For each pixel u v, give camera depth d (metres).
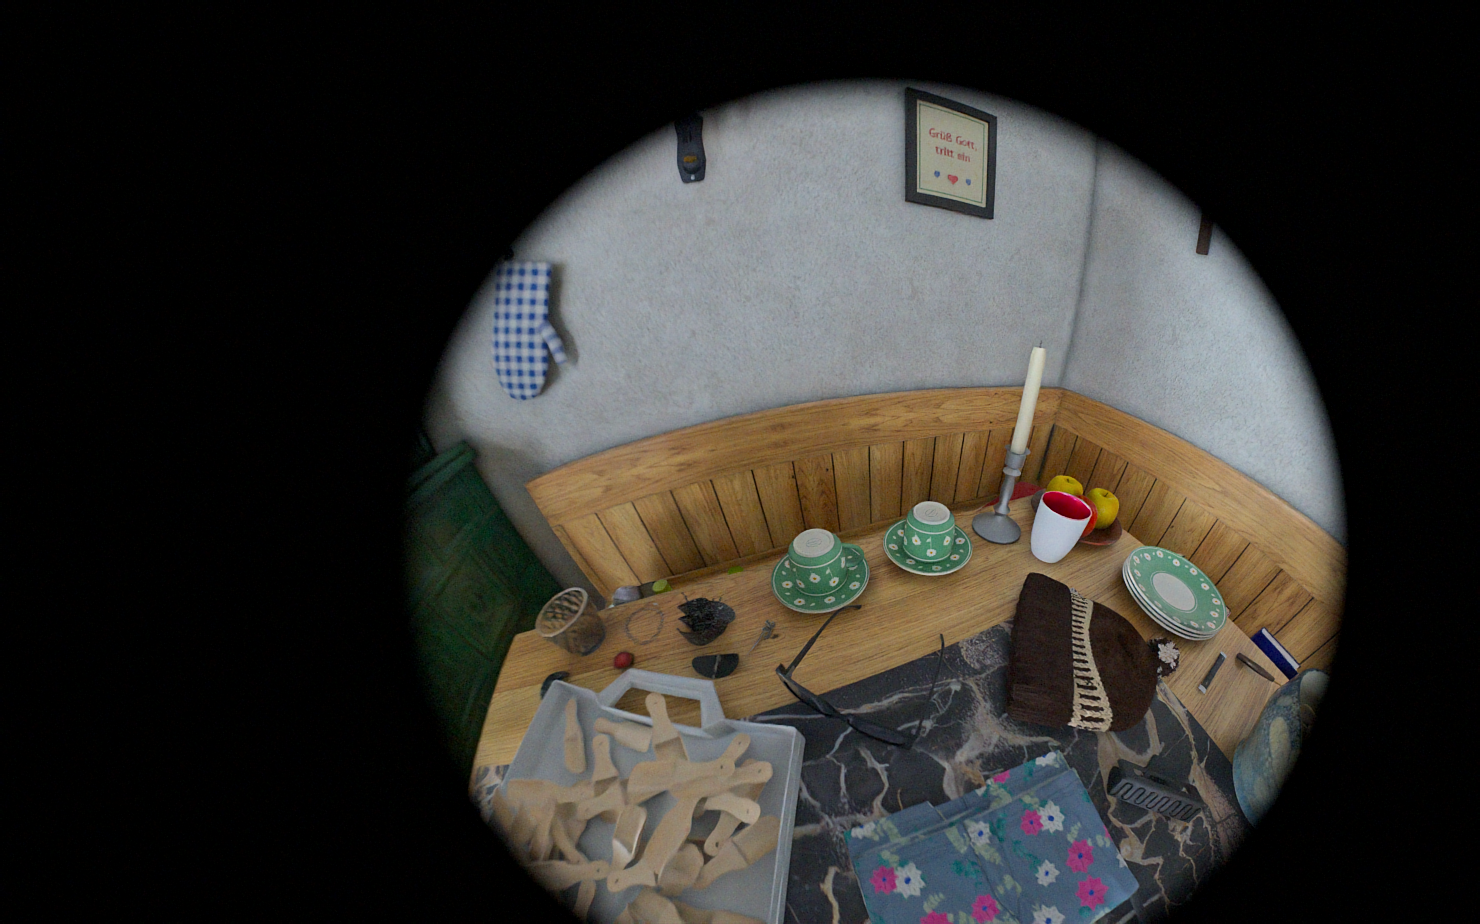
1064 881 0.165
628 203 0.319
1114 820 0.201
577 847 0.168
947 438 0.925
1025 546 0.512
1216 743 0.228
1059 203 0.555
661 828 0.184
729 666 0.348
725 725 0.275
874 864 0.192
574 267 0.350
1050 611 0.364
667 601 0.428
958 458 0.993
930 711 0.310
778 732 0.280
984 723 0.296
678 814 0.195
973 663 0.352
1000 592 0.436
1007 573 0.464
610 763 0.234
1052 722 0.271
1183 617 0.348
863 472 0.894
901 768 0.266
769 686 0.334
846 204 0.474
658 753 0.230
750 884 0.179
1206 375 0.534
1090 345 0.837
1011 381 0.933
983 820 0.215
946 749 0.278
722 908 0.159
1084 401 0.891
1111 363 0.794
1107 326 0.750
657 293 0.465
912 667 0.351
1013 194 0.525
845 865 0.199
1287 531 0.408
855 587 0.426
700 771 0.214
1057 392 0.950
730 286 0.517
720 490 0.758
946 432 0.900
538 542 0.649
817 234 0.503
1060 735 0.276
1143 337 0.659
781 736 0.287
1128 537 0.528
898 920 0.157
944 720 0.302
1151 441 0.717
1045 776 0.244
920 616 0.408
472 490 0.434
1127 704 0.261
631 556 0.758
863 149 0.392
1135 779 0.205
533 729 0.227
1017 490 1.045
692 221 0.398
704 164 0.324
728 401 0.678
